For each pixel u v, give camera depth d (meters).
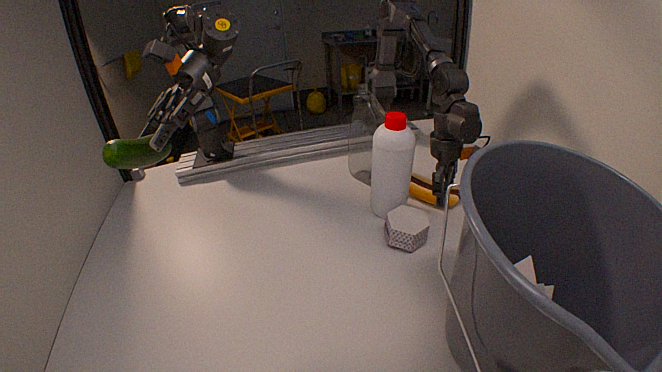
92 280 0.480
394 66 0.745
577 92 0.479
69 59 0.514
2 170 0.305
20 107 0.352
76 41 0.519
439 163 0.558
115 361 0.341
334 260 0.529
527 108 0.656
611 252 0.259
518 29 0.594
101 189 0.663
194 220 0.641
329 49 3.001
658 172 0.318
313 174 0.773
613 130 0.408
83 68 0.569
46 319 0.346
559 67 0.509
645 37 0.278
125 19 1.473
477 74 0.827
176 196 0.727
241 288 0.482
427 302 0.437
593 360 0.122
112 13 1.280
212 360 0.366
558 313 0.131
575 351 0.139
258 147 0.840
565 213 0.330
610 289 0.246
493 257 0.180
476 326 0.241
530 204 0.361
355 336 0.400
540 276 0.382
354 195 0.688
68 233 0.483
